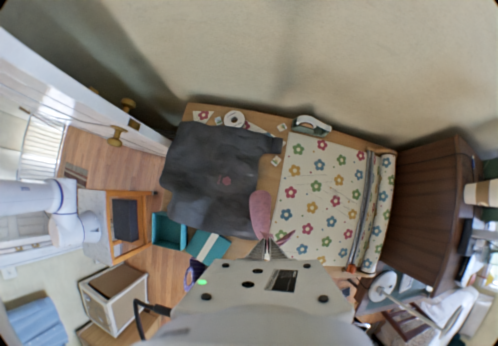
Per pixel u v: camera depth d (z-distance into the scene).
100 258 0.657
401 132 0.453
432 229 0.303
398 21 0.124
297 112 0.579
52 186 0.381
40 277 0.313
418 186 0.410
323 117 0.562
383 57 0.217
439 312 0.561
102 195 0.693
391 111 0.373
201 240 0.507
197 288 0.084
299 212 0.533
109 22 0.196
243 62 0.370
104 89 0.556
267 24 0.238
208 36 0.288
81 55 0.283
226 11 0.216
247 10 0.210
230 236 0.529
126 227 0.962
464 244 0.174
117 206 0.977
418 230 0.364
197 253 0.502
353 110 0.453
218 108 0.571
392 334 0.856
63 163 1.356
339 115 0.512
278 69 0.372
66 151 1.371
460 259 0.190
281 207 0.535
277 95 0.499
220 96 0.575
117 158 1.341
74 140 1.381
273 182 0.544
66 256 0.597
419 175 0.411
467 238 0.170
